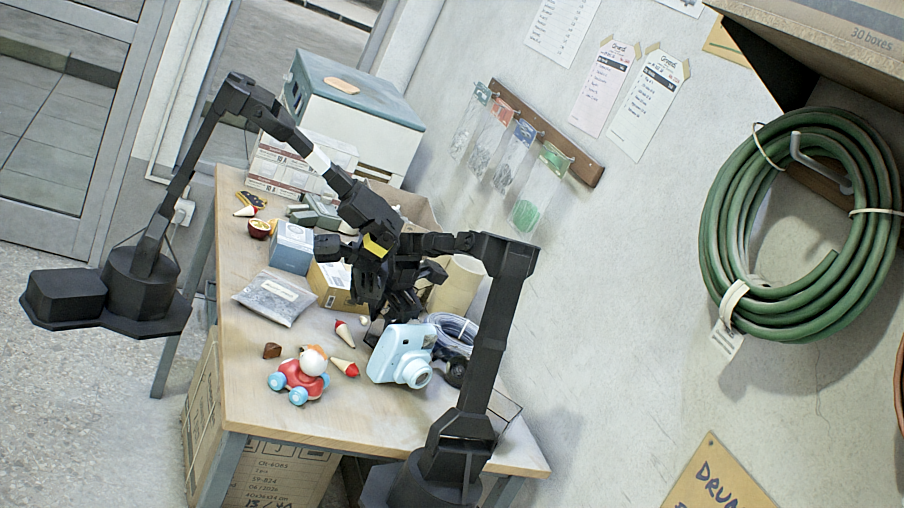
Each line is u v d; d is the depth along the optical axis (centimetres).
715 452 109.4
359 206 123.8
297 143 119.9
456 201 214.5
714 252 106.8
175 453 210.1
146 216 271.5
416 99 266.2
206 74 264.7
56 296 111.7
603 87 162.6
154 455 205.5
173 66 250.0
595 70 167.2
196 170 279.9
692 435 114.9
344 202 124.4
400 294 146.6
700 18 138.7
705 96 132.5
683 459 115.2
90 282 119.2
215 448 187.3
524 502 148.9
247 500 199.3
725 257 106.8
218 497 124.2
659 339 127.6
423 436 132.9
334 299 158.7
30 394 202.5
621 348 135.8
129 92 250.8
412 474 108.2
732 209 105.9
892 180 85.2
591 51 171.0
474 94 207.0
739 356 110.8
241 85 114.1
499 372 170.6
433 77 257.1
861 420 89.5
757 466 102.2
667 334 126.1
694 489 111.0
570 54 178.9
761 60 104.9
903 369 79.7
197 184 271.9
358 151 224.8
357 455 129.6
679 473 115.1
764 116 118.3
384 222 127.0
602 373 138.6
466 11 246.4
